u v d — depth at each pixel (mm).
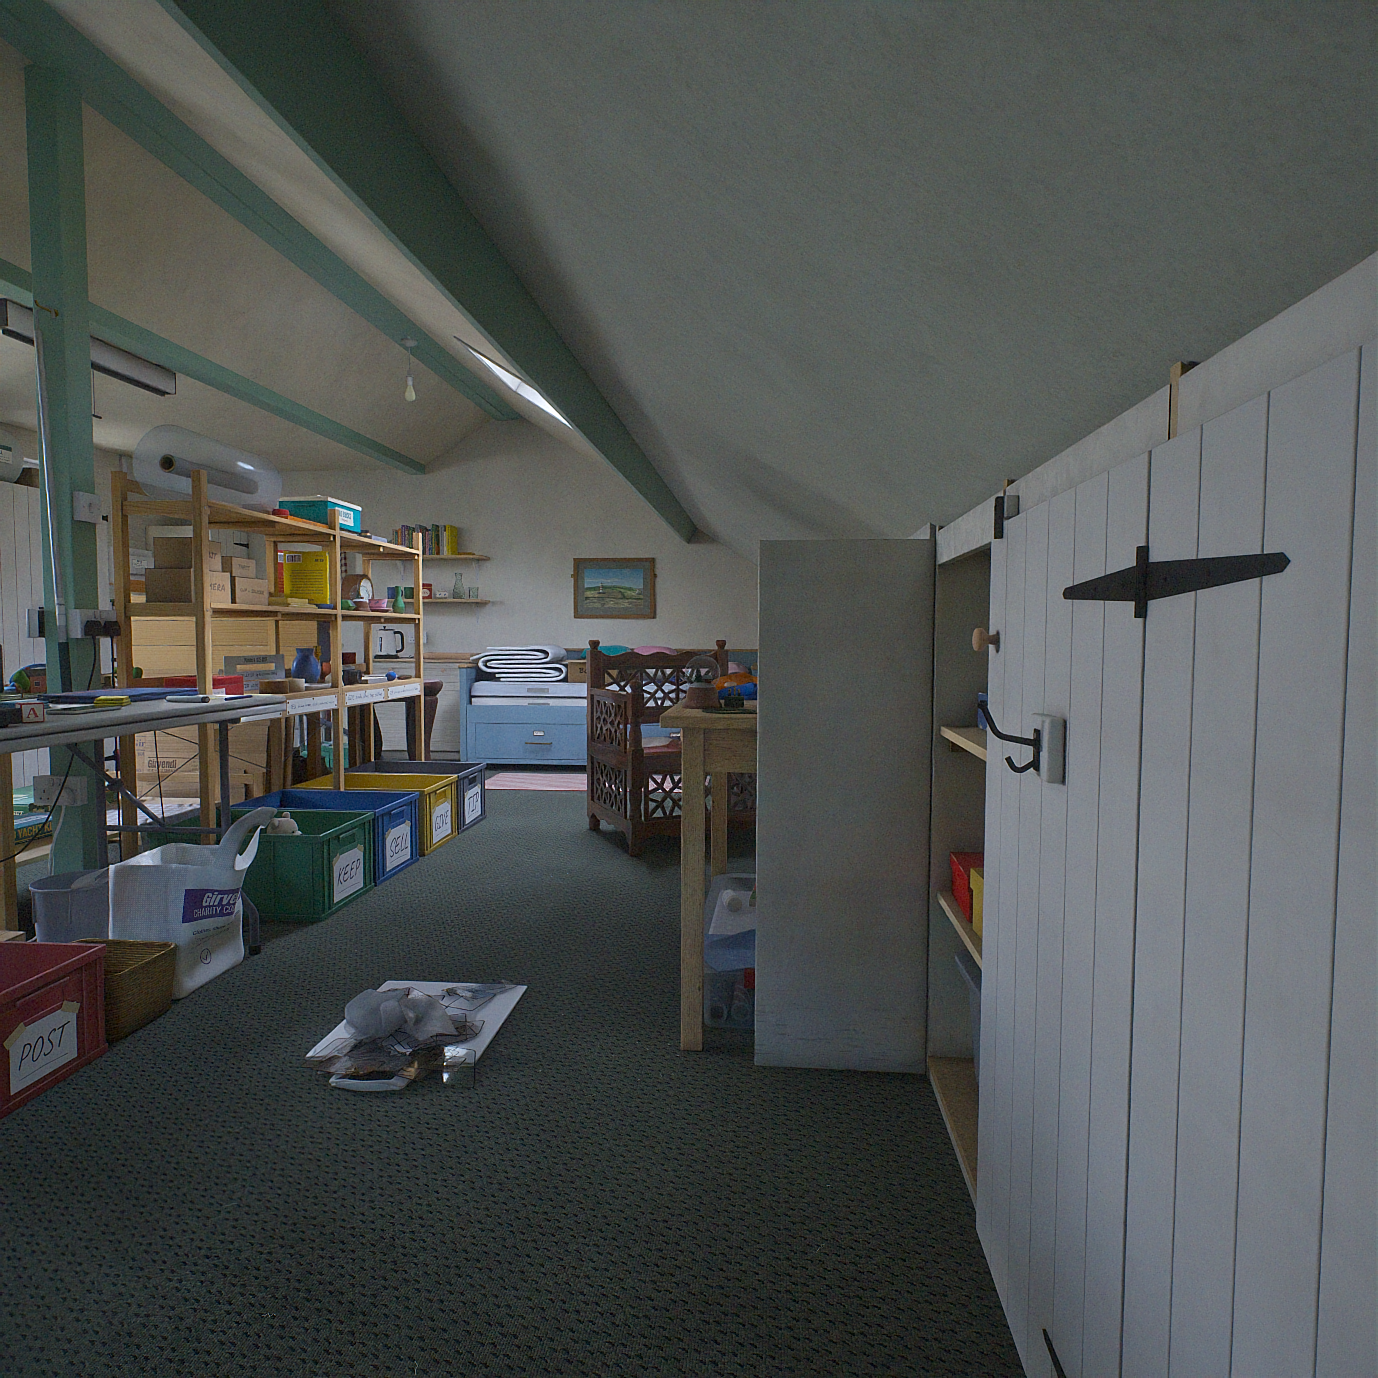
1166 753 696
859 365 1196
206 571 2777
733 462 2641
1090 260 672
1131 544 768
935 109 617
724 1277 1273
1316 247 528
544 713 5916
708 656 4399
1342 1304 477
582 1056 1939
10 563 4699
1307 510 514
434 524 6683
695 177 953
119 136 2934
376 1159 1556
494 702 6014
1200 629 642
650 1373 1107
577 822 4361
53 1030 1803
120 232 3283
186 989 2243
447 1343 1153
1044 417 993
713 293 1281
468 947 2612
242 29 1057
